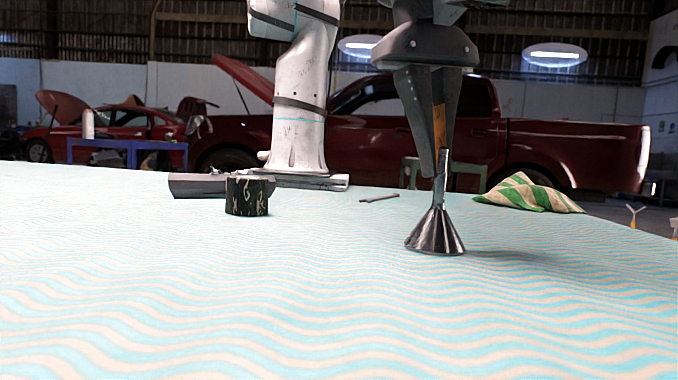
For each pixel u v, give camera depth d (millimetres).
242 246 373
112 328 201
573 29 10305
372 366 182
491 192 809
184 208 550
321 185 884
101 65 11466
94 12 11544
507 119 4232
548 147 4122
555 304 276
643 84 10394
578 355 205
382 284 293
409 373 178
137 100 8621
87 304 226
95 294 241
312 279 294
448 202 819
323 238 426
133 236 383
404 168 2955
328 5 878
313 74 886
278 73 900
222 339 197
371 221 546
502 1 337
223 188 657
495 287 303
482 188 2191
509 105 10623
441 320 237
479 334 221
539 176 4115
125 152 5348
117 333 196
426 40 385
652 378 187
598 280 339
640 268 389
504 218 652
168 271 290
